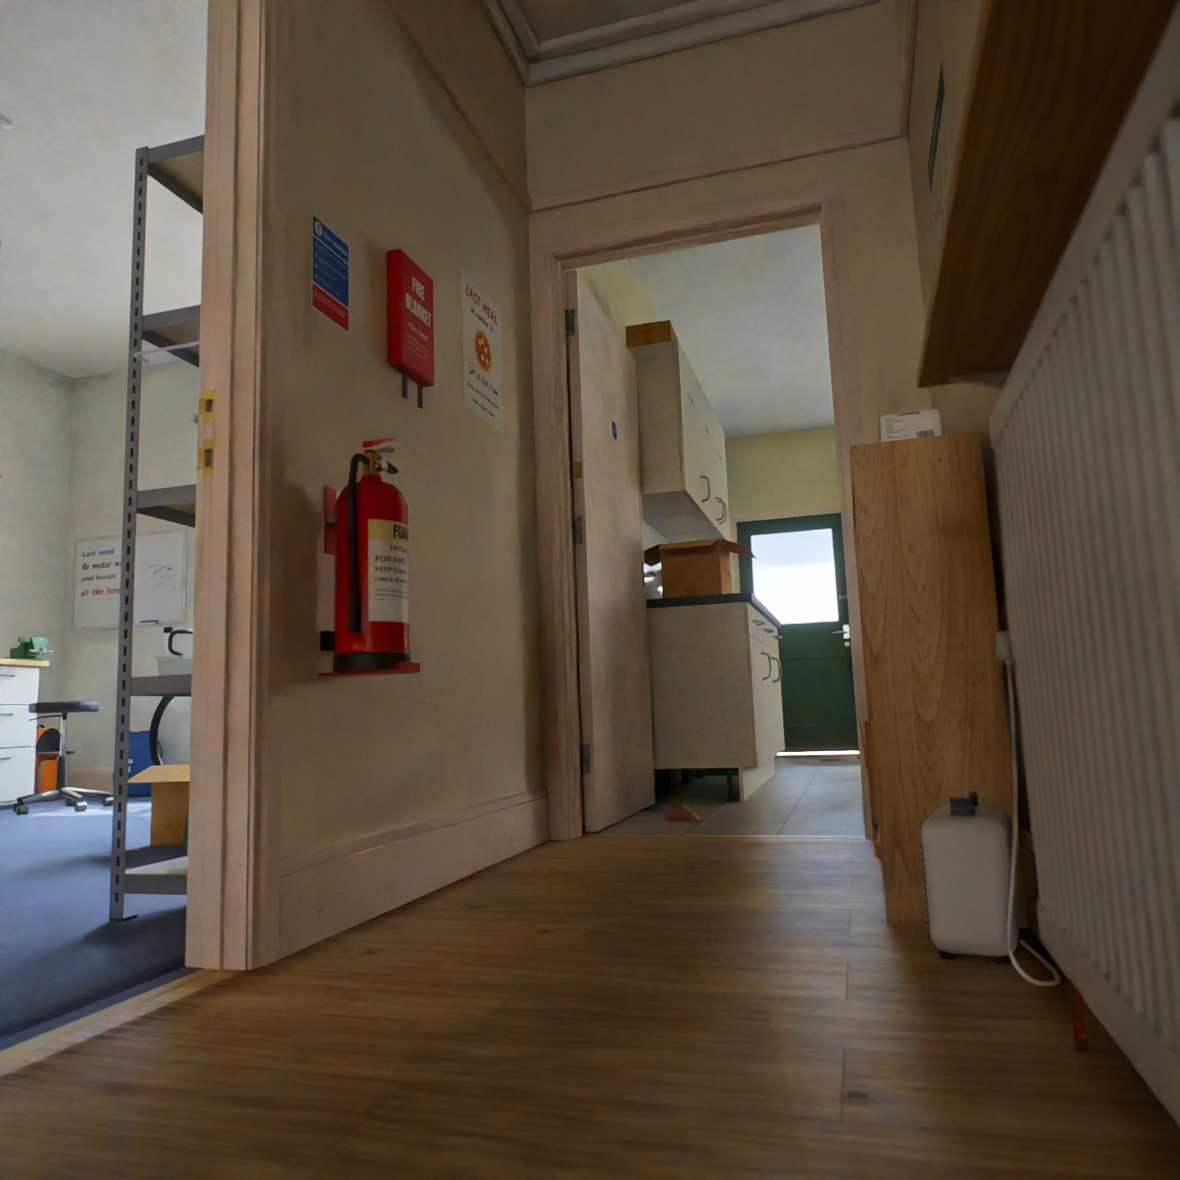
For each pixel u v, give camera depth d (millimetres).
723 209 3031
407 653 1786
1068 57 616
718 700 3961
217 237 1718
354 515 1746
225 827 1557
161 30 3119
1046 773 937
